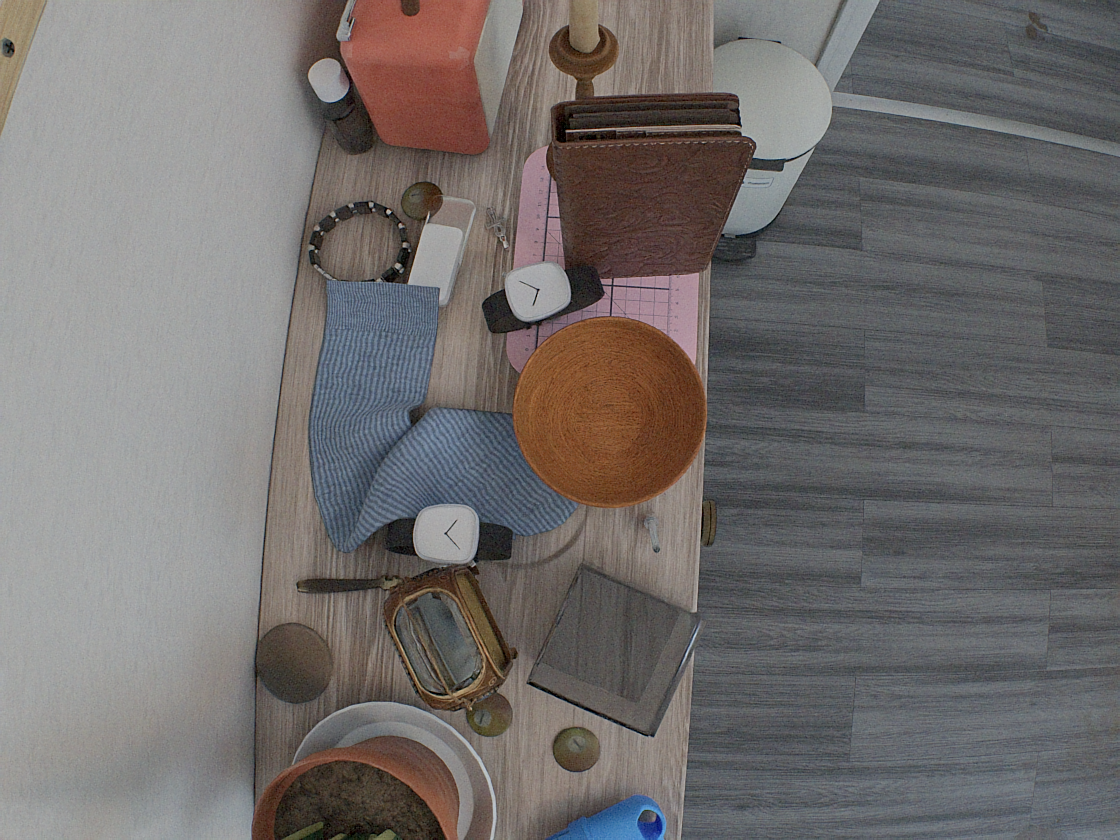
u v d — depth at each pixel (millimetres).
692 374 465
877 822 1379
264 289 480
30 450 259
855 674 1427
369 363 514
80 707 288
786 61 1203
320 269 516
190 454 397
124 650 329
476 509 498
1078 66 1649
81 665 292
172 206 354
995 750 1399
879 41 1646
